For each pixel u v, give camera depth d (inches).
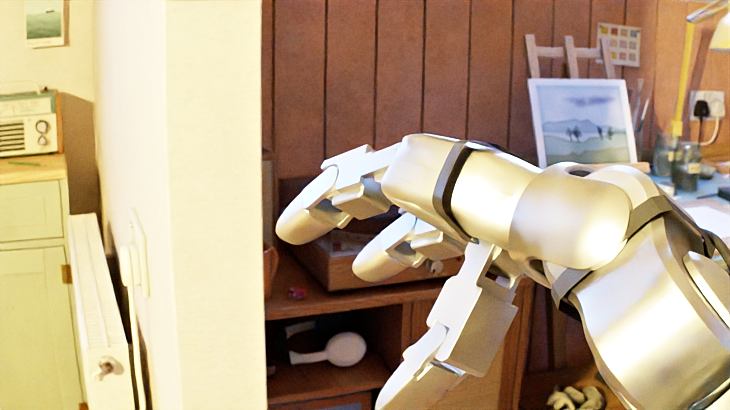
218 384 36.26
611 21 83.25
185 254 34.22
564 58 76.24
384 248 18.32
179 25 31.71
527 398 80.22
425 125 78.60
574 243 11.84
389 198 15.36
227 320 35.64
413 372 14.19
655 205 11.27
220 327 35.60
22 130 78.82
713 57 89.81
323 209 17.34
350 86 74.99
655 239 11.03
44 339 79.09
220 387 36.34
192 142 33.13
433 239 17.40
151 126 36.67
